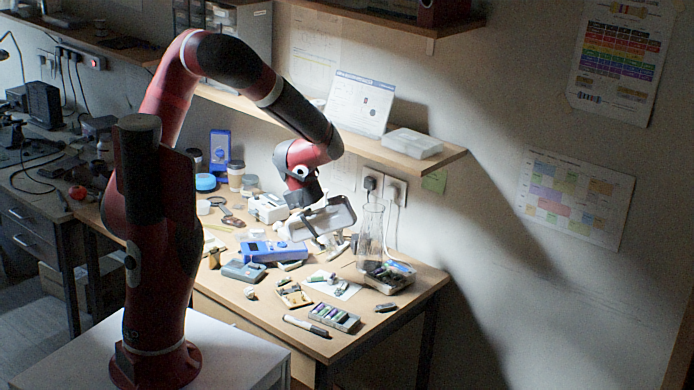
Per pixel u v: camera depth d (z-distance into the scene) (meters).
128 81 3.004
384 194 2.305
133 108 3.043
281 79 1.712
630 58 1.708
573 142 1.862
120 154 1.568
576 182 1.888
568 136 1.865
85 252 2.499
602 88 1.772
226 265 2.143
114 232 1.691
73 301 2.601
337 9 1.912
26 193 2.559
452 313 2.290
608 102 1.773
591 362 2.027
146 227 1.521
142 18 2.820
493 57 1.930
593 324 1.986
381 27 2.127
